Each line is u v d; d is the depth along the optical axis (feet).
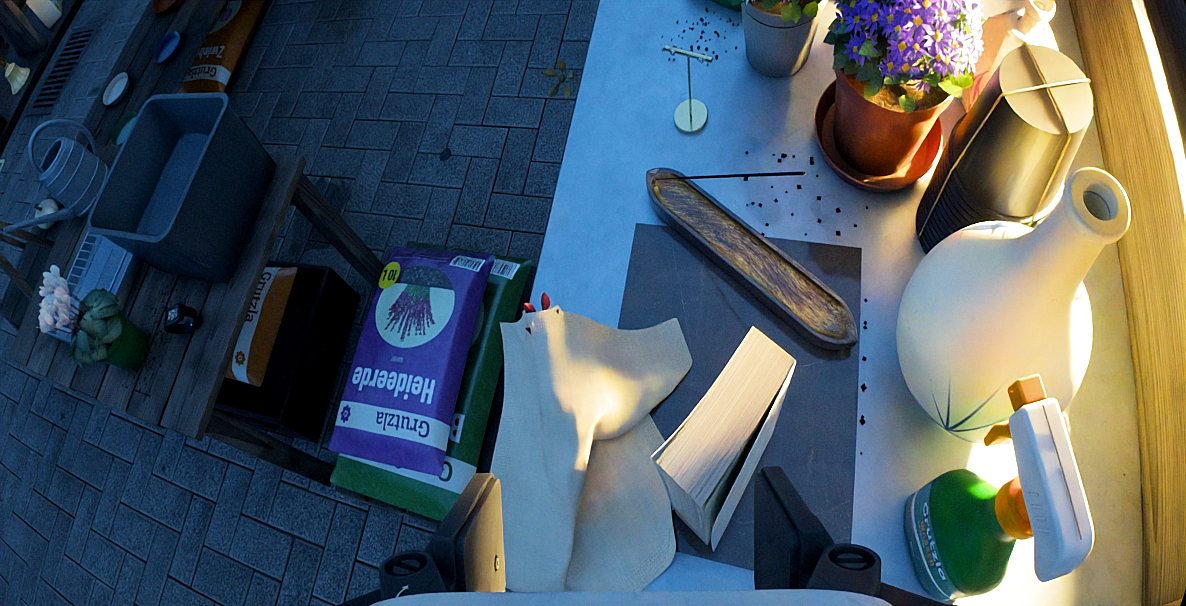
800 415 1.795
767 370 1.293
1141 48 1.591
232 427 4.035
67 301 3.447
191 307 3.904
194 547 5.265
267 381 5.779
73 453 6.062
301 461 4.782
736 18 2.462
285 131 7.140
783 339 1.895
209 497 5.433
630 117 2.388
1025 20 1.675
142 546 5.398
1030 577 1.484
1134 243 1.636
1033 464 0.986
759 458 1.745
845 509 1.666
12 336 7.145
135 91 6.851
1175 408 1.343
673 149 2.282
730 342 1.931
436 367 4.128
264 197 4.315
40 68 4.727
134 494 5.654
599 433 1.793
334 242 5.074
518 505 1.894
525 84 6.484
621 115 2.402
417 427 3.995
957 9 1.482
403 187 6.322
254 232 4.203
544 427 1.757
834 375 1.816
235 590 5.012
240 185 4.053
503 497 1.913
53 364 4.253
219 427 3.919
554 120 6.196
